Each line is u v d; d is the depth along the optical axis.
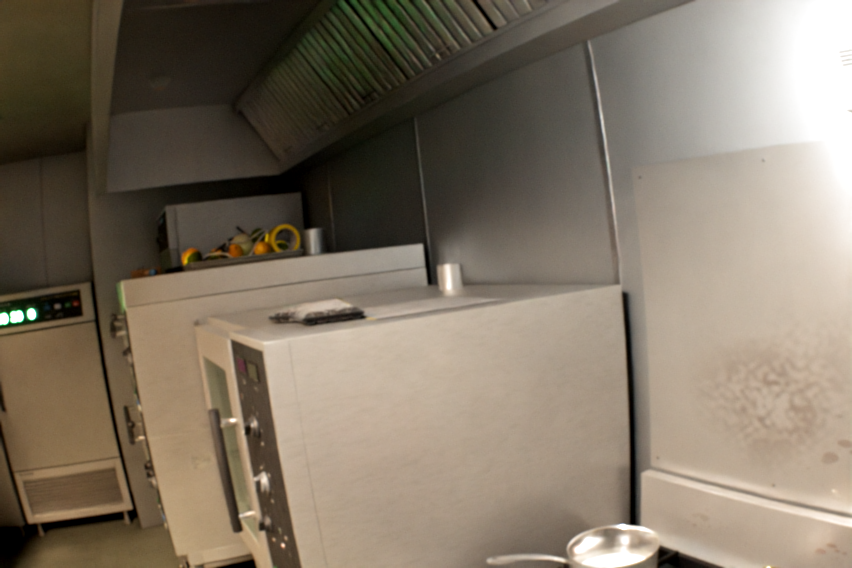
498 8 1.483
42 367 3.281
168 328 1.836
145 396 1.803
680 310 1.334
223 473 1.396
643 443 1.482
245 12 1.938
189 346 1.868
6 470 3.141
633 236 1.433
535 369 1.327
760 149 1.079
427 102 2.032
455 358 1.237
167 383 1.836
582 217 1.577
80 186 4.046
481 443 1.271
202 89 2.771
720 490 1.244
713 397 1.273
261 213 3.279
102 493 3.504
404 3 1.688
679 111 1.245
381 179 2.542
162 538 3.406
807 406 1.054
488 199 1.923
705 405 1.295
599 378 1.414
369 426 1.158
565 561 1.128
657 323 1.400
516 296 1.425
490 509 1.287
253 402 1.205
